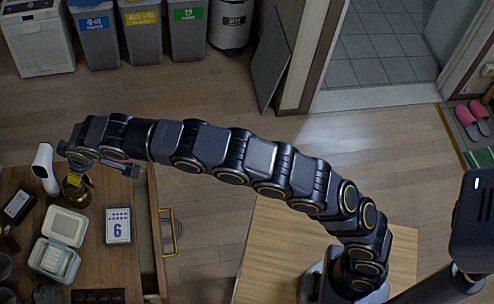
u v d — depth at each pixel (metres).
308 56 1.898
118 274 0.985
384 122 2.303
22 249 0.985
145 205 1.213
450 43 2.437
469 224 0.361
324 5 1.649
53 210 0.989
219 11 2.211
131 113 2.186
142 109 2.205
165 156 0.540
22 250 0.984
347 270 0.769
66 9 2.110
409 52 2.609
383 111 2.342
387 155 2.194
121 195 1.092
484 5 1.931
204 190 2.002
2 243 0.985
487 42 2.003
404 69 2.525
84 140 0.584
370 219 0.623
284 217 1.093
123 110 2.191
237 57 2.445
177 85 2.304
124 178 1.117
